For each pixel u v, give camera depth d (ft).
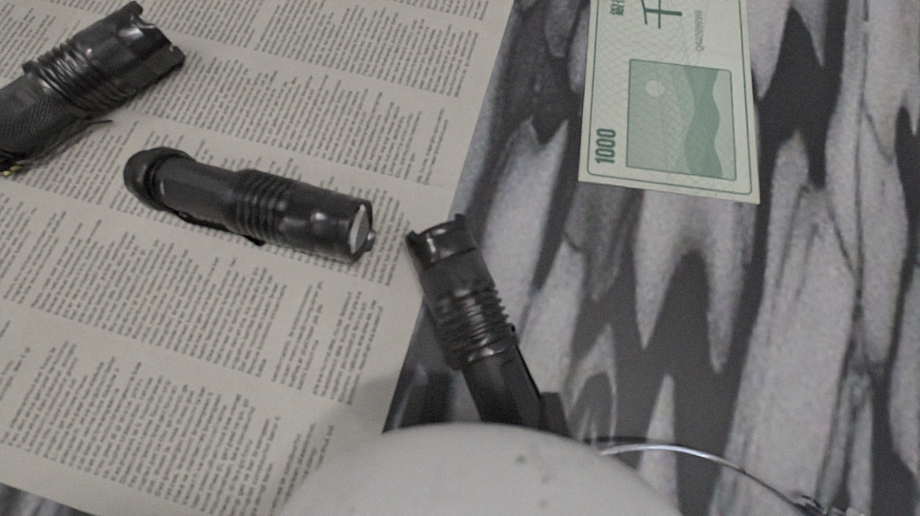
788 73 0.562
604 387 0.446
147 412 0.441
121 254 0.493
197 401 0.444
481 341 0.385
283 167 0.525
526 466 0.173
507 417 0.369
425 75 0.564
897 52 0.571
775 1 0.598
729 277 0.480
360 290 0.478
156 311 0.472
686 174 0.515
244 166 0.525
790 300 0.472
